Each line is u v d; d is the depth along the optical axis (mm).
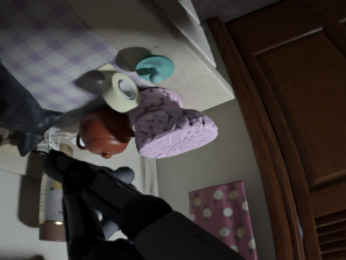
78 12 200
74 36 228
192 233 71
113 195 87
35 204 443
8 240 351
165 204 84
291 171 660
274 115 772
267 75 861
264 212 600
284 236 521
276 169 627
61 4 186
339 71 675
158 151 315
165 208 82
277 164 630
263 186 622
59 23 207
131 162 793
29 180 457
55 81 292
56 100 332
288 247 501
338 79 669
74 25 214
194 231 73
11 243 353
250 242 516
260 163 656
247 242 520
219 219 586
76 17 205
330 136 626
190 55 279
